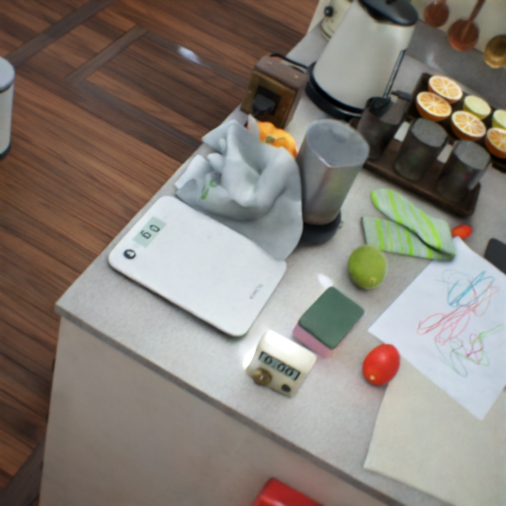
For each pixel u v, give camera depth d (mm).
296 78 1289
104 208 2252
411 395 1044
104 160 2381
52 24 2783
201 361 989
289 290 1112
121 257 1041
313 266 1157
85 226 2183
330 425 979
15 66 2563
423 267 1225
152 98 2649
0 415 1732
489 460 1006
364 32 1311
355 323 1064
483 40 1581
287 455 992
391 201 1298
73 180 2288
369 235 1226
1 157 2260
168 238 1088
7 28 2692
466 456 1001
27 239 2092
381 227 1247
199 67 2848
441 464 982
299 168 1112
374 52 1329
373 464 953
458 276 1233
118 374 1048
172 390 1013
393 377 1023
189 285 1043
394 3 1321
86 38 2778
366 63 1345
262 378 961
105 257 1057
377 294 1156
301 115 1401
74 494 1393
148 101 2632
